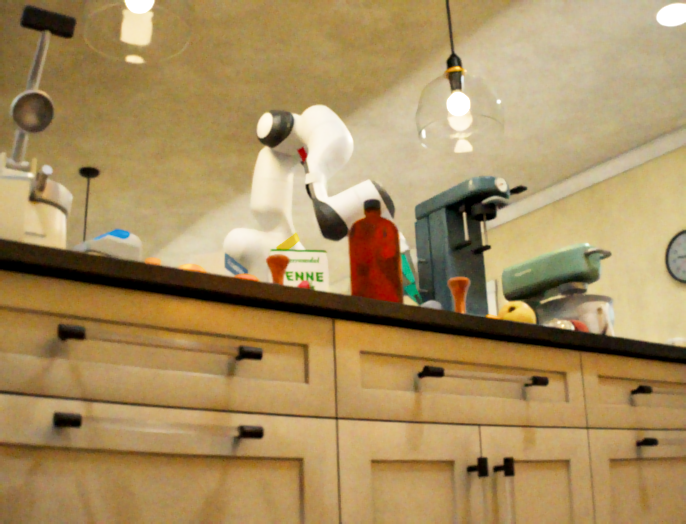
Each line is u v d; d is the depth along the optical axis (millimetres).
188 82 3894
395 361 1394
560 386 1623
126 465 1076
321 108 2113
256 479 1183
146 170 4826
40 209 1345
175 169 4832
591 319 1884
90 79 3809
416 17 3451
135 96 3991
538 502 1501
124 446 1075
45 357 1052
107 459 1063
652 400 1799
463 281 1584
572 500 1550
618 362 1747
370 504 1276
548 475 1536
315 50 3677
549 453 1543
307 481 1223
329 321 1329
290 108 4188
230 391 1191
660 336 4469
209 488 1136
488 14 3435
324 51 3688
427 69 3864
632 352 1761
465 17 3456
